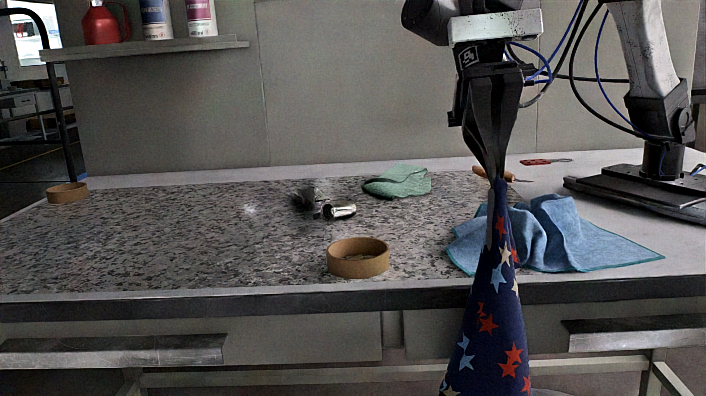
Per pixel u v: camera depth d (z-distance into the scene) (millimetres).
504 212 578
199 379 1449
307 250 757
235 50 1227
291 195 1032
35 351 644
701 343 611
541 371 1409
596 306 638
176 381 1454
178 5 1201
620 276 618
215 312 642
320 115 1266
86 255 789
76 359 643
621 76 1217
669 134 822
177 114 1275
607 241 714
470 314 612
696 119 3002
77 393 1680
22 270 745
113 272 720
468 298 614
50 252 810
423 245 749
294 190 1075
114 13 1210
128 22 1161
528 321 646
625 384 1562
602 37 1193
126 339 662
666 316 635
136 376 1448
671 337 609
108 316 649
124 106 1273
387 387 1629
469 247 697
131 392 1421
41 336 675
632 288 616
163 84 1255
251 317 656
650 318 633
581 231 749
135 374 1446
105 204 1060
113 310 646
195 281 677
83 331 670
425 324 651
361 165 1259
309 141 1285
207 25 1134
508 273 588
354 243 725
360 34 1209
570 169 1108
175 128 1285
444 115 1257
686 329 606
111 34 1144
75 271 731
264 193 1067
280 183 1137
